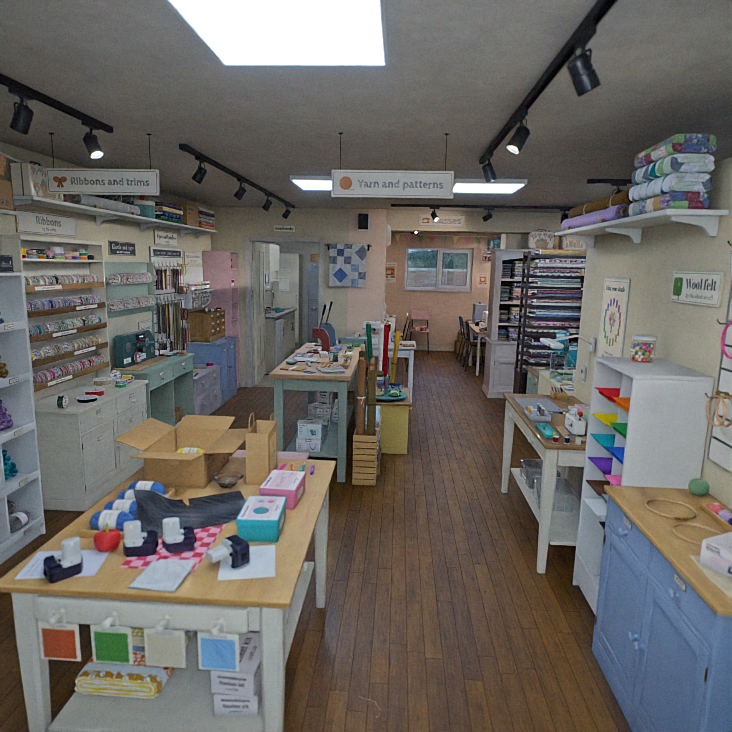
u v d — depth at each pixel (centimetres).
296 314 1140.8
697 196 239.9
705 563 181.8
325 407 562.7
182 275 664.3
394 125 296.3
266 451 247.7
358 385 441.2
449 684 239.2
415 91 237.7
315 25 165.1
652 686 202.5
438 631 273.8
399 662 251.8
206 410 639.5
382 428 526.2
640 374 245.3
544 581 319.6
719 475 236.9
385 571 326.3
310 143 345.5
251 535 199.3
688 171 238.0
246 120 292.8
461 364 1023.8
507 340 769.2
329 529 376.4
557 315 607.4
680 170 238.1
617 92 233.0
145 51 199.0
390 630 273.7
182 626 169.0
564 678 244.2
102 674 196.9
